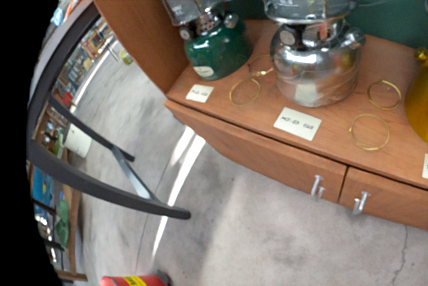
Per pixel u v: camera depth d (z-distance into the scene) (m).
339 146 0.296
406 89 0.342
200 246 0.659
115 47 1.881
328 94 0.300
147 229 0.657
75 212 0.412
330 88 0.288
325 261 0.658
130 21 0.176
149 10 0.209
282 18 0.195
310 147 0.297
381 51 0.388
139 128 0.932
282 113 0.320
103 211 0.643
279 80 0.299
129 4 0.150
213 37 0.285
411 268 0.629
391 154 0.289
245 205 0.751
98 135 0.505
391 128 0.308
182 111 0.359
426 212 0.344
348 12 0.196
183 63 0.381
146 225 0.666
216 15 0.271
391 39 0.403
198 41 0.278
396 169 0.279
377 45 0.397
